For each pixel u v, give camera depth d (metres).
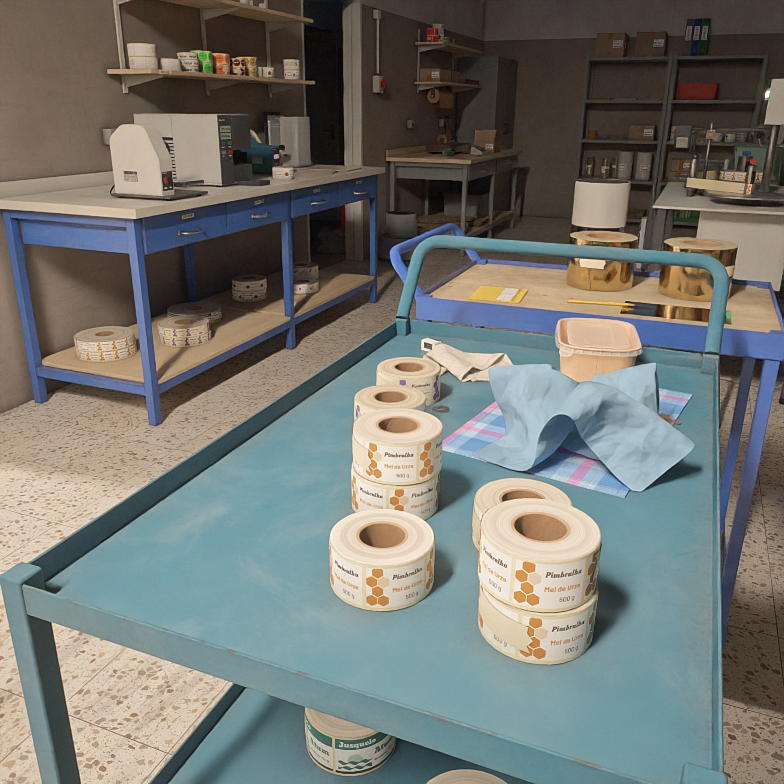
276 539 0.724
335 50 8.090
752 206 3.304
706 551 0.710
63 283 3.438
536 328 1.579
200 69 3.860
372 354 1.271
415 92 7.113
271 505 0.786
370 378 1.158
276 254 5.159
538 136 8.965
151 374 3.022
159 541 0.719
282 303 4.304
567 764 0.452
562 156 8.933
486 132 7.377
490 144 7.405
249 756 0.919
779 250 3.282
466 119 8.297
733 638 1.882
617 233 1.839
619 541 0.725
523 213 9.330
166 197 2.973
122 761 1.513
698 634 0.597
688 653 0.576
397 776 0.894
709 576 0.672
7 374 3.220
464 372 1.148
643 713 0.518
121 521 0.742
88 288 3.586
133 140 2.952
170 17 3.848
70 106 3.332
